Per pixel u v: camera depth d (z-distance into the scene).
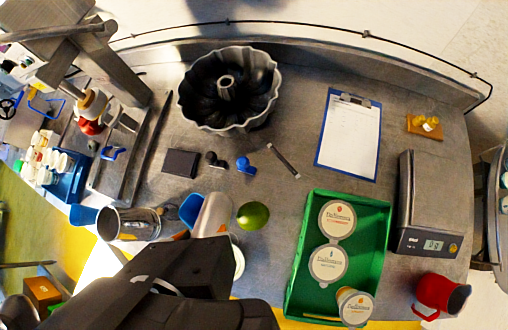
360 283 0.341
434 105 0.409
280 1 0.366
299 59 0.480
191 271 0.117
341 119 0.439
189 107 0.458
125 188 0.474
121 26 0.486
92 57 0.305
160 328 0.054
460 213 0.281
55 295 0.994
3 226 1.808
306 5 0.359
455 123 0.384
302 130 0.451
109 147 0.497
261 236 0.406
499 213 0.282
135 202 0.474
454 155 0.366
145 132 0.508
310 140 0.442
